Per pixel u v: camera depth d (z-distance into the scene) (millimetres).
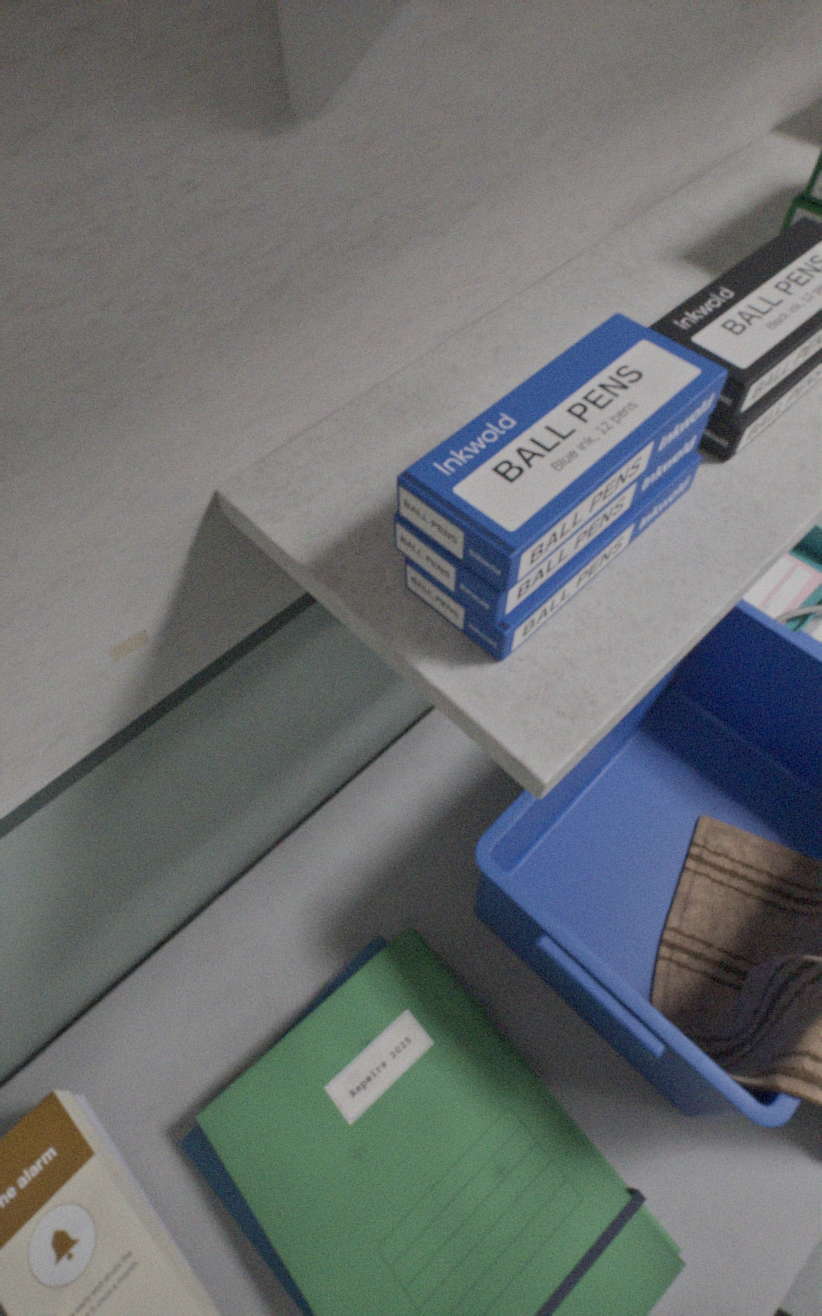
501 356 465
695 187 559
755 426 408
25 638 385
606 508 342
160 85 271
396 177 370
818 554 930
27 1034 664
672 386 341
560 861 747
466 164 397
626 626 362
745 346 391
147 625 444
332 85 285
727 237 526
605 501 331
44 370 305
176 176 295
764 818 765
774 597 900
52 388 312
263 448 421
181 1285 540
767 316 404
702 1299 578
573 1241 565
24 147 253
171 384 352
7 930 539
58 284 288
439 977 660
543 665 352
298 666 599
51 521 352
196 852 677
